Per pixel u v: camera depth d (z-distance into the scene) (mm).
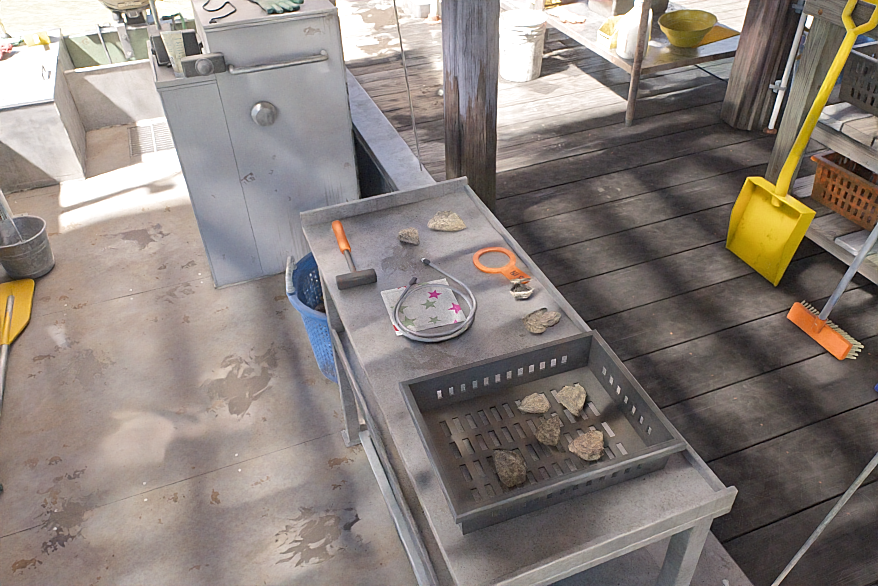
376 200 1836
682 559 1240
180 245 3197
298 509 2091
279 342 2668
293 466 2214
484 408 1300
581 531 1102
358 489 2140
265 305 2844
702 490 1156
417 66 4827
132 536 2038
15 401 2468
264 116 2534
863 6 2376
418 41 5220
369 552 1976
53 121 3480
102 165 3815
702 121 4044
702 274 2928
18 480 2205
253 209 2788
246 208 2774
